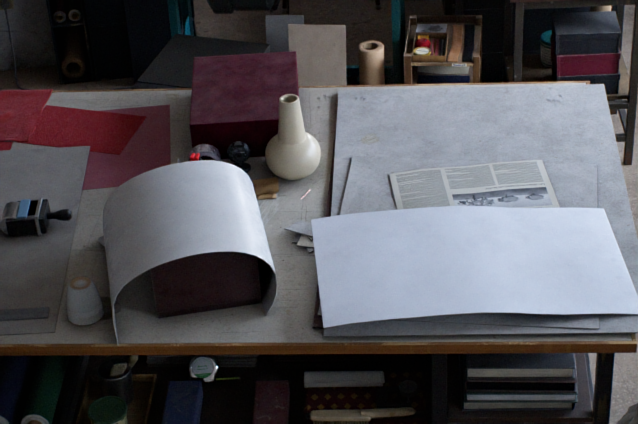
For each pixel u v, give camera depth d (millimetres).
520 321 3830
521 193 4272
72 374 4503
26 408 4283
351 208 4268
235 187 4042
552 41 5873
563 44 5756
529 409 4042
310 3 7280
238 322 3910
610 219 4166
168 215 3910
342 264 3980
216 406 4355
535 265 3970
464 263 3955
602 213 4183
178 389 4329
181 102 4824
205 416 4323
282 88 4607
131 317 3951
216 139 4498
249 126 4476
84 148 4626
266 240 3952
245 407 4344
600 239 4079
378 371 4309
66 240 4241
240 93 4596
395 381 4327
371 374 4301
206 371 4407
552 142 4496
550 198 4249
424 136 4560
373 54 5844
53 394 4339
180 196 3971
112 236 3970
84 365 4531
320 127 4657
